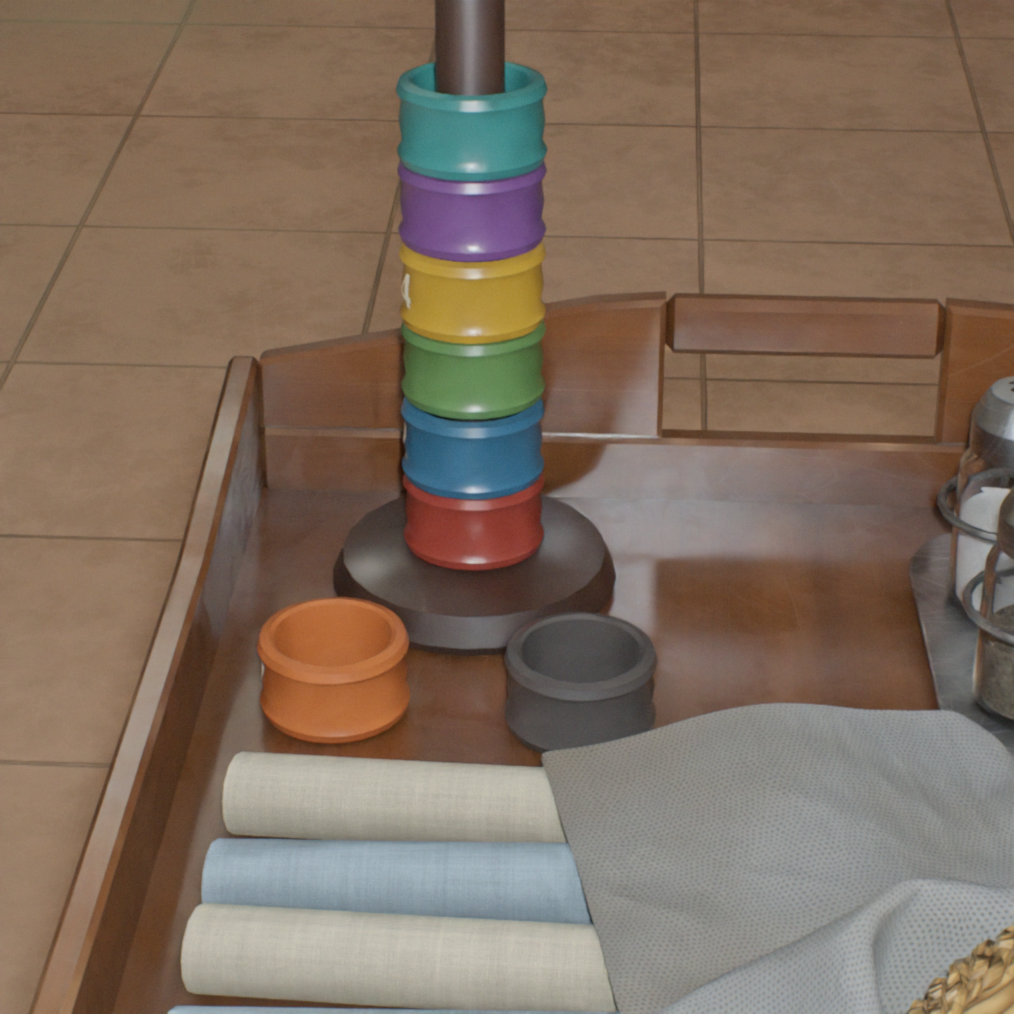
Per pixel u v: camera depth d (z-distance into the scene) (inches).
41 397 102.96
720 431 38.02
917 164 124.23
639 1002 26.96
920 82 134.04
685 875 28.77
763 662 34.41
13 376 104.59
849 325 36.72
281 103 131.52
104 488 96.46
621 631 33.17
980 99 131.87
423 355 34.03
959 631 34.52
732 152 125.61
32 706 83.81
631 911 28.27
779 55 137.65
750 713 30.94
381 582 35.07
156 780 30.56
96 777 80.37
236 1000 28.48
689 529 37.49
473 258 33.08
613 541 37.20
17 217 118.78
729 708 33.46
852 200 120.38
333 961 27.93
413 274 33.59
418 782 30.53
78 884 27.91
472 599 34.65
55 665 85.93
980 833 29.76
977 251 115.27
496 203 32.85
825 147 126.16
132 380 104.26
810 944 25.05
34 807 79.01
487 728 33.07
